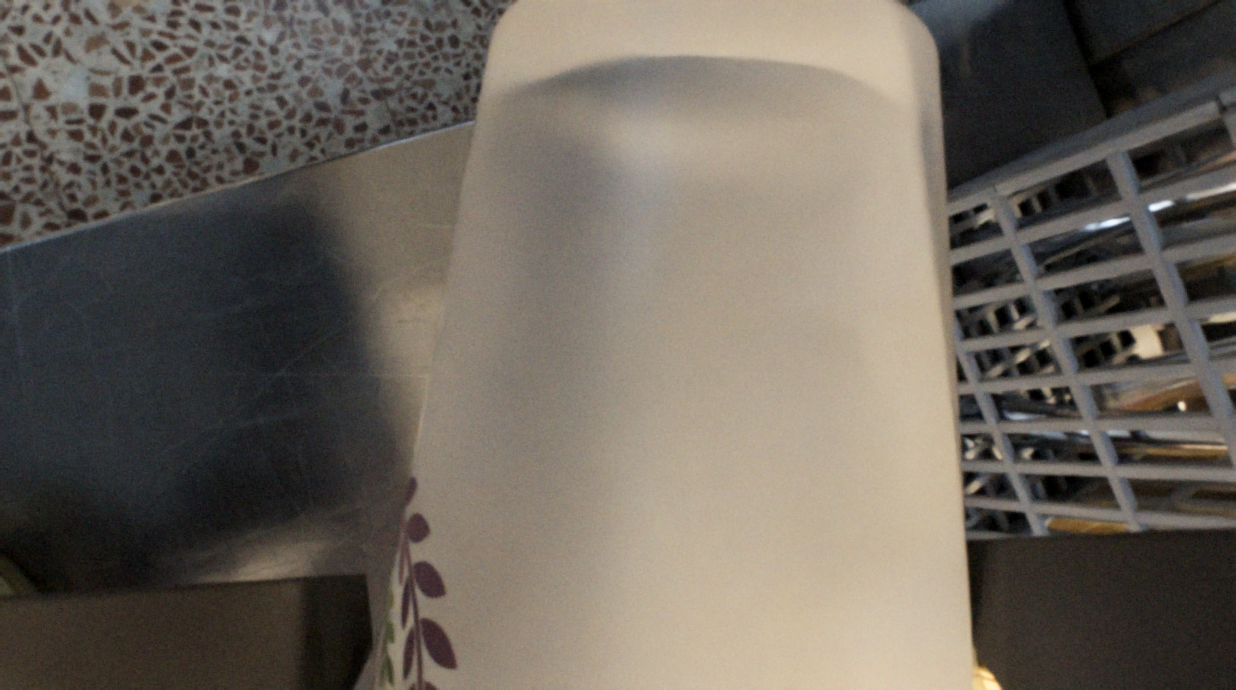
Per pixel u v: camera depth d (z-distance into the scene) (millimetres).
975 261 250
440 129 214
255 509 189
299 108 1042
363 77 1074
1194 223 242
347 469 197
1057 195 285
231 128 1012
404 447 202
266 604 80
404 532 94
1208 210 247
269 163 1022
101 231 185
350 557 195
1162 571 64
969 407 242
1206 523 170
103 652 60
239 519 188
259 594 79
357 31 1078
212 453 187
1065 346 184
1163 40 281
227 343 191
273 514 190
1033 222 202
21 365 177
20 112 937
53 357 179
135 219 187
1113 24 288
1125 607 68
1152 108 203
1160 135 146
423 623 85
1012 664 85
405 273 207
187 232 191
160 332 187
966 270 259
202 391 188
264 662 79
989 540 89
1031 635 82
